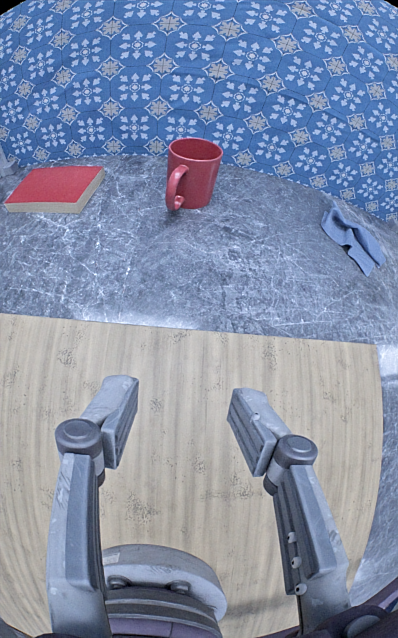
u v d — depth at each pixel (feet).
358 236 1.293
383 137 0.849
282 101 0.843
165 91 0.824
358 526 0.674
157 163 1.260
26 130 0.838
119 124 1.014
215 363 0.841
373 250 1.288
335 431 0.825
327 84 0.644
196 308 0.963
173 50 0.553
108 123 0.991
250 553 0.604
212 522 0.641
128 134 1.100
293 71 0.625
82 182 1.008
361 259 1.282
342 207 1.467
